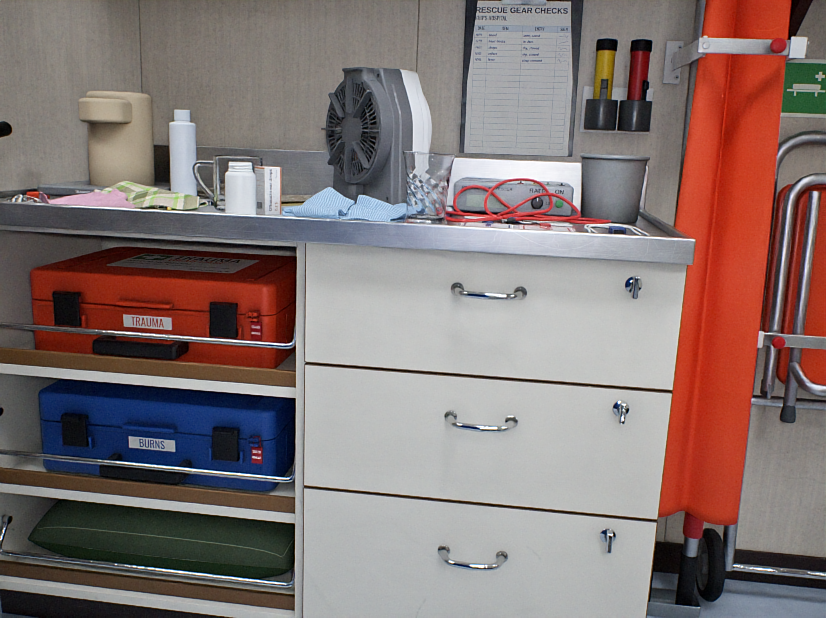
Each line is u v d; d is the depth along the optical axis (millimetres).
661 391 1180
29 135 1735
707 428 1429
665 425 1188
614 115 1500
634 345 1169
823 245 1490
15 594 1492
